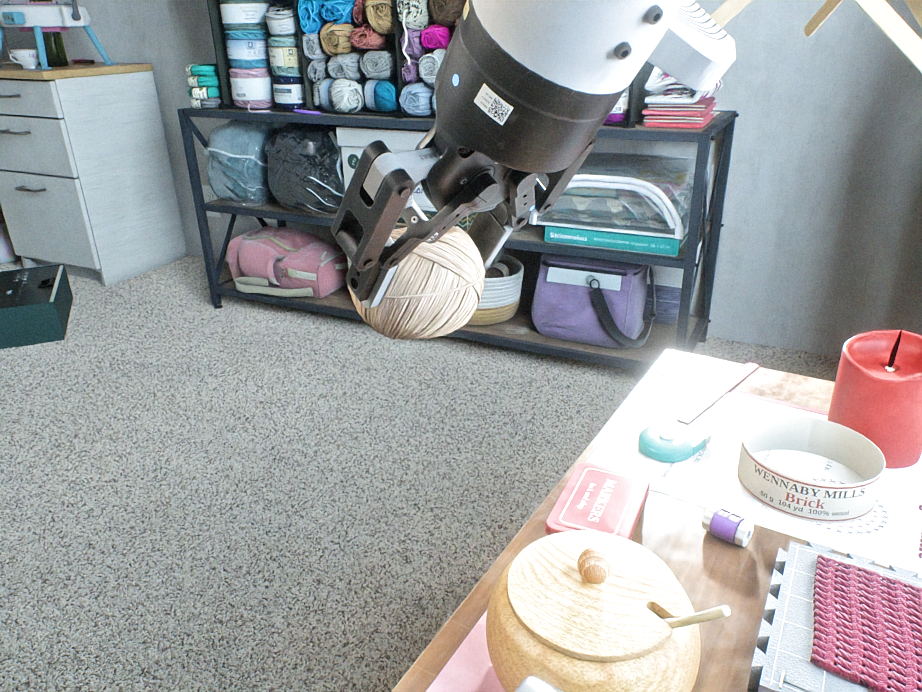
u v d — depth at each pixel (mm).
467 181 337
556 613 406
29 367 2088
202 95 2166
